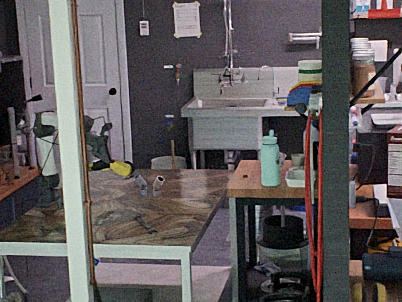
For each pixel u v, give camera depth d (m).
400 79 6.445
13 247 3.491
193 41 6.957
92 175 4.631
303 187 3.879
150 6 6.954
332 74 1.861
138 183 4.142
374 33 6.695
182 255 3.360
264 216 4.948
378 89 3.522
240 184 3.981
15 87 6.016
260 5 6.799
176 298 4.316
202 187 4.268
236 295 4.747
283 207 4.704
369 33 6.701
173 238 3.448
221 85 6.947
